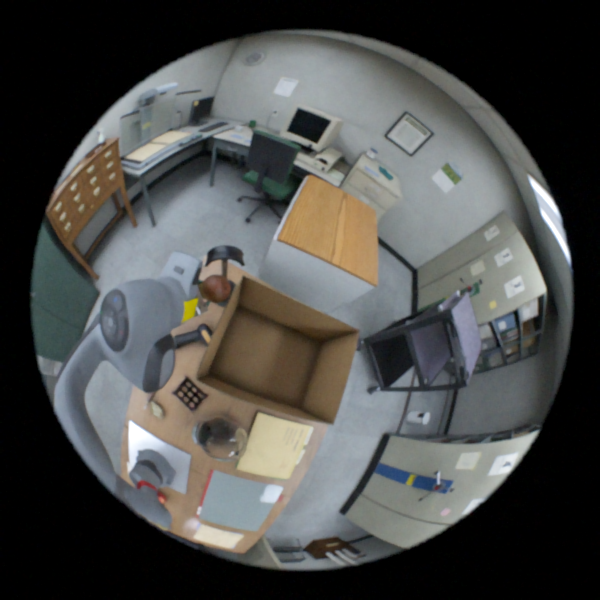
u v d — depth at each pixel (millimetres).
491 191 880
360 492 1051
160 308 182
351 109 1019
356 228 1141
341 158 1625
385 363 1594
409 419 1645
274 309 626
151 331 165
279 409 453
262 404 438
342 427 1422
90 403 503
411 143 1090
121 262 1116
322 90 873
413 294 2364
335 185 1350
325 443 1312
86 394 510
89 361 110
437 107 504
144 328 150
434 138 883
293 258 1000
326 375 612
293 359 714
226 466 450
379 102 815
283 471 510
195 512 231
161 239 1365
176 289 235
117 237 1132
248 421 567
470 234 1537
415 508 417
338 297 1258
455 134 666
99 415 524
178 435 433
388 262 2423
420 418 1504
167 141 820
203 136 1074
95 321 143
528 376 727
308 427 625
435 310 1435
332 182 1352
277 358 692
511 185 551
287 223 936
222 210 1722
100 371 731
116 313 119
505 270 916
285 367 691
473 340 943
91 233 790
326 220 1056
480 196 1054
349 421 1466
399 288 2331
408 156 1250
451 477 449
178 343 547
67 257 387
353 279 1034
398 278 2397
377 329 1938
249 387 615
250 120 1299
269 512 378
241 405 582
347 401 1534
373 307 2018
